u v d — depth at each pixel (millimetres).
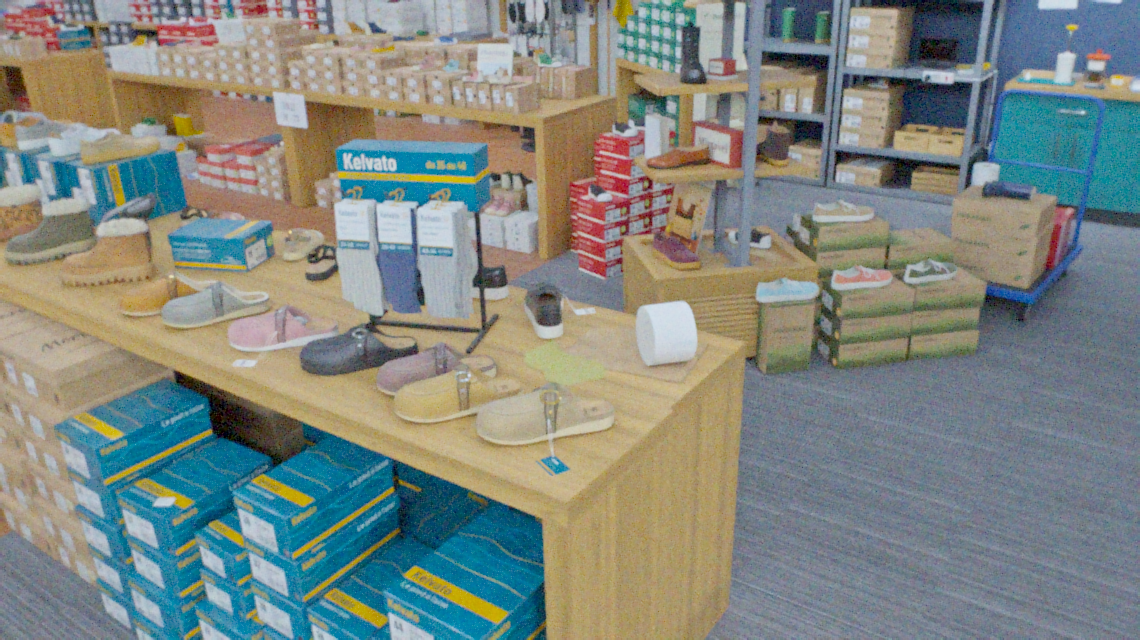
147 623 2275
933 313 3742
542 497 1589
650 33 6558
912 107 6294
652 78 3580
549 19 7098
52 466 2454
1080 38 5575
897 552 2653
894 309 3681
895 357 3782
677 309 1984
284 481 2002
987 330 4077
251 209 6187
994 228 4102
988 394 3525
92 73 8333
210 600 2168
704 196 3809
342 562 2047
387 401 1909
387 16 8657
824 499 2908
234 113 9616
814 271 3712
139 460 2257
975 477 3000
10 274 2702
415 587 1804
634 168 4679
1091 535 2699
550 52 7170
